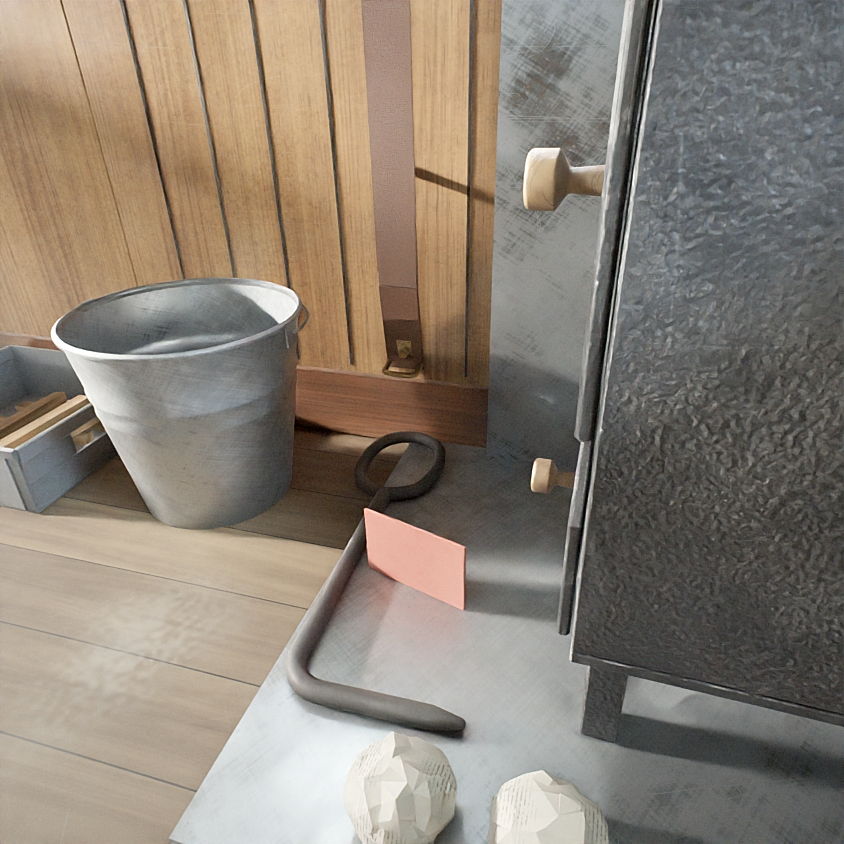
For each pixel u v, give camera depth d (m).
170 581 0.726
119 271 1.004
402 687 0.580
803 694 0.428
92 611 0.690
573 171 0.359
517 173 0.727
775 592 0.397
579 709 0.557
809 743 0.529
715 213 0.307
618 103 0.303
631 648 0.454
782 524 0.374
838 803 0.488
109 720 0.574
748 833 0.470
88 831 0.493
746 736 0.534
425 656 0.610
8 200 1.002
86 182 0.945
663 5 0.276
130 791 0.518
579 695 0.569
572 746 0.528
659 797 0.492
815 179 0.290
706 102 0.288
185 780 0.524
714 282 0.322
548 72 0.672
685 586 0.415
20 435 0.941
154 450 0.726
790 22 0.267
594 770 0.510
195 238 0.934
